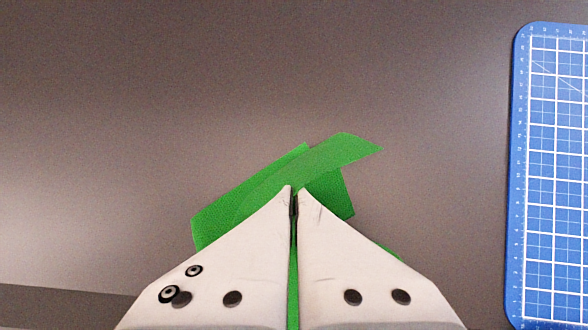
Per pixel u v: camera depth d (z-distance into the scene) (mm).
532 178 211
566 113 215
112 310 210
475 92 221
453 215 212
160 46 231
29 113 228
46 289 213
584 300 201
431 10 229
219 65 228
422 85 223
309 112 222
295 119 222
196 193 218
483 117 219
